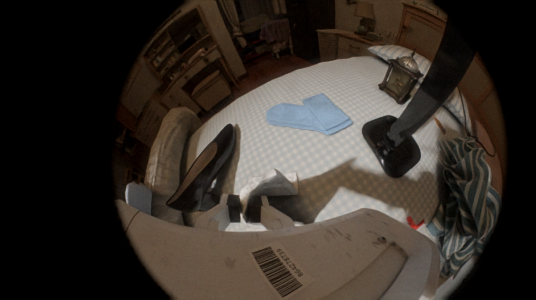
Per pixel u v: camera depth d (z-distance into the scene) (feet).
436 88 0.177
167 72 1.408
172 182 0.535
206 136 0.933
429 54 0.904
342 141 0.757
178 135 0.747
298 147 0.762
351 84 1.004
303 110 0.876
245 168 0.741
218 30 1.766
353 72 1.116
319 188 0.651
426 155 0.647
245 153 0.788
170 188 0.490
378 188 0.613
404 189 0.585
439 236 0.334
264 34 3.612
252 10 2.745
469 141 0.308
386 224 0.197
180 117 0.781
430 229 0.406
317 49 3.767
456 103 0.565
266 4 2.746
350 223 0.199
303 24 2.689
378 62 1.289
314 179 0.674
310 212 0.601
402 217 0.517
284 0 1.870
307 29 2.802
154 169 0.380
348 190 0.632
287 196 0.647
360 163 0.687
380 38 1.696
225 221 0.185
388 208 0.549
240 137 0.853
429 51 0.844
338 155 0.721
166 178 0.477
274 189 0.411
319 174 0.684
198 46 1.753
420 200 0.533
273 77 4.225
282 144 0.780
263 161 0.749
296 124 0.830
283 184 0.391
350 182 0.649
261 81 4.213
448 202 0.393
